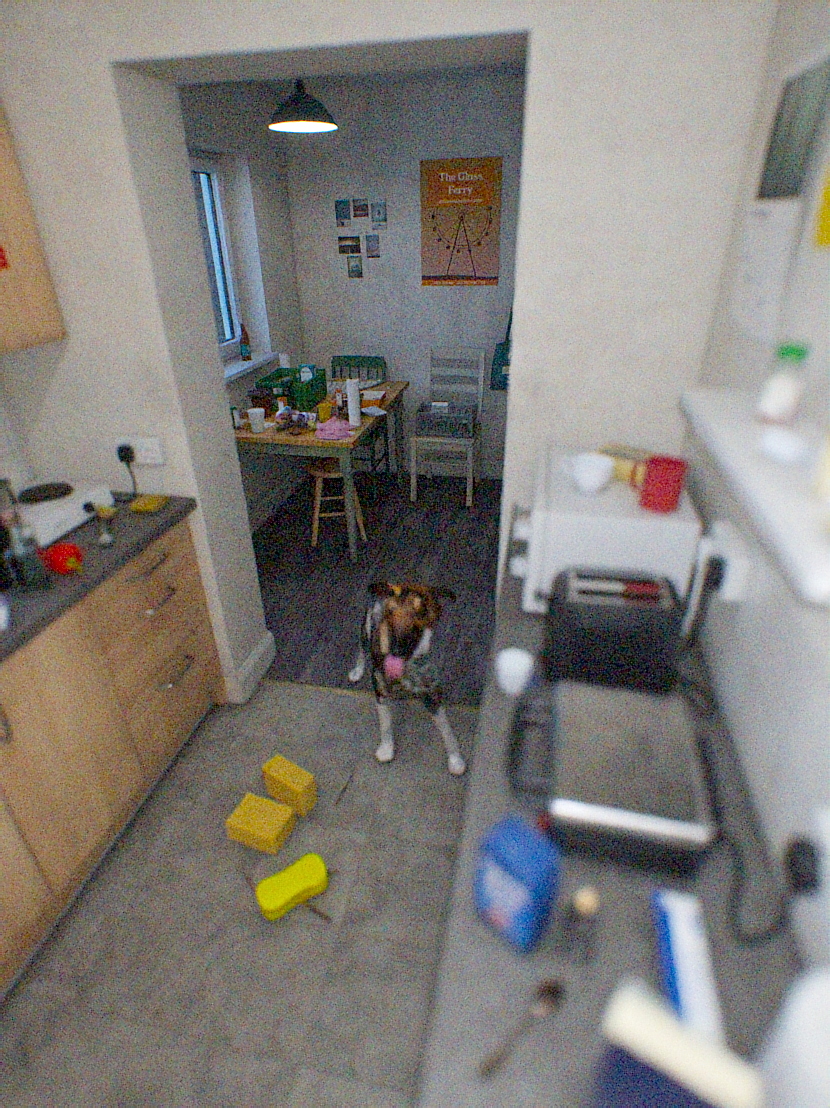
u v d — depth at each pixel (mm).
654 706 963
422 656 1872
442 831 1911
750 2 1169
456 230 3771
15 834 1431
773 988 703
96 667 1656
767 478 658
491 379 4136
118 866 1823
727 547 1047
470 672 2580
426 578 3263
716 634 1170
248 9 1338
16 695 1399
